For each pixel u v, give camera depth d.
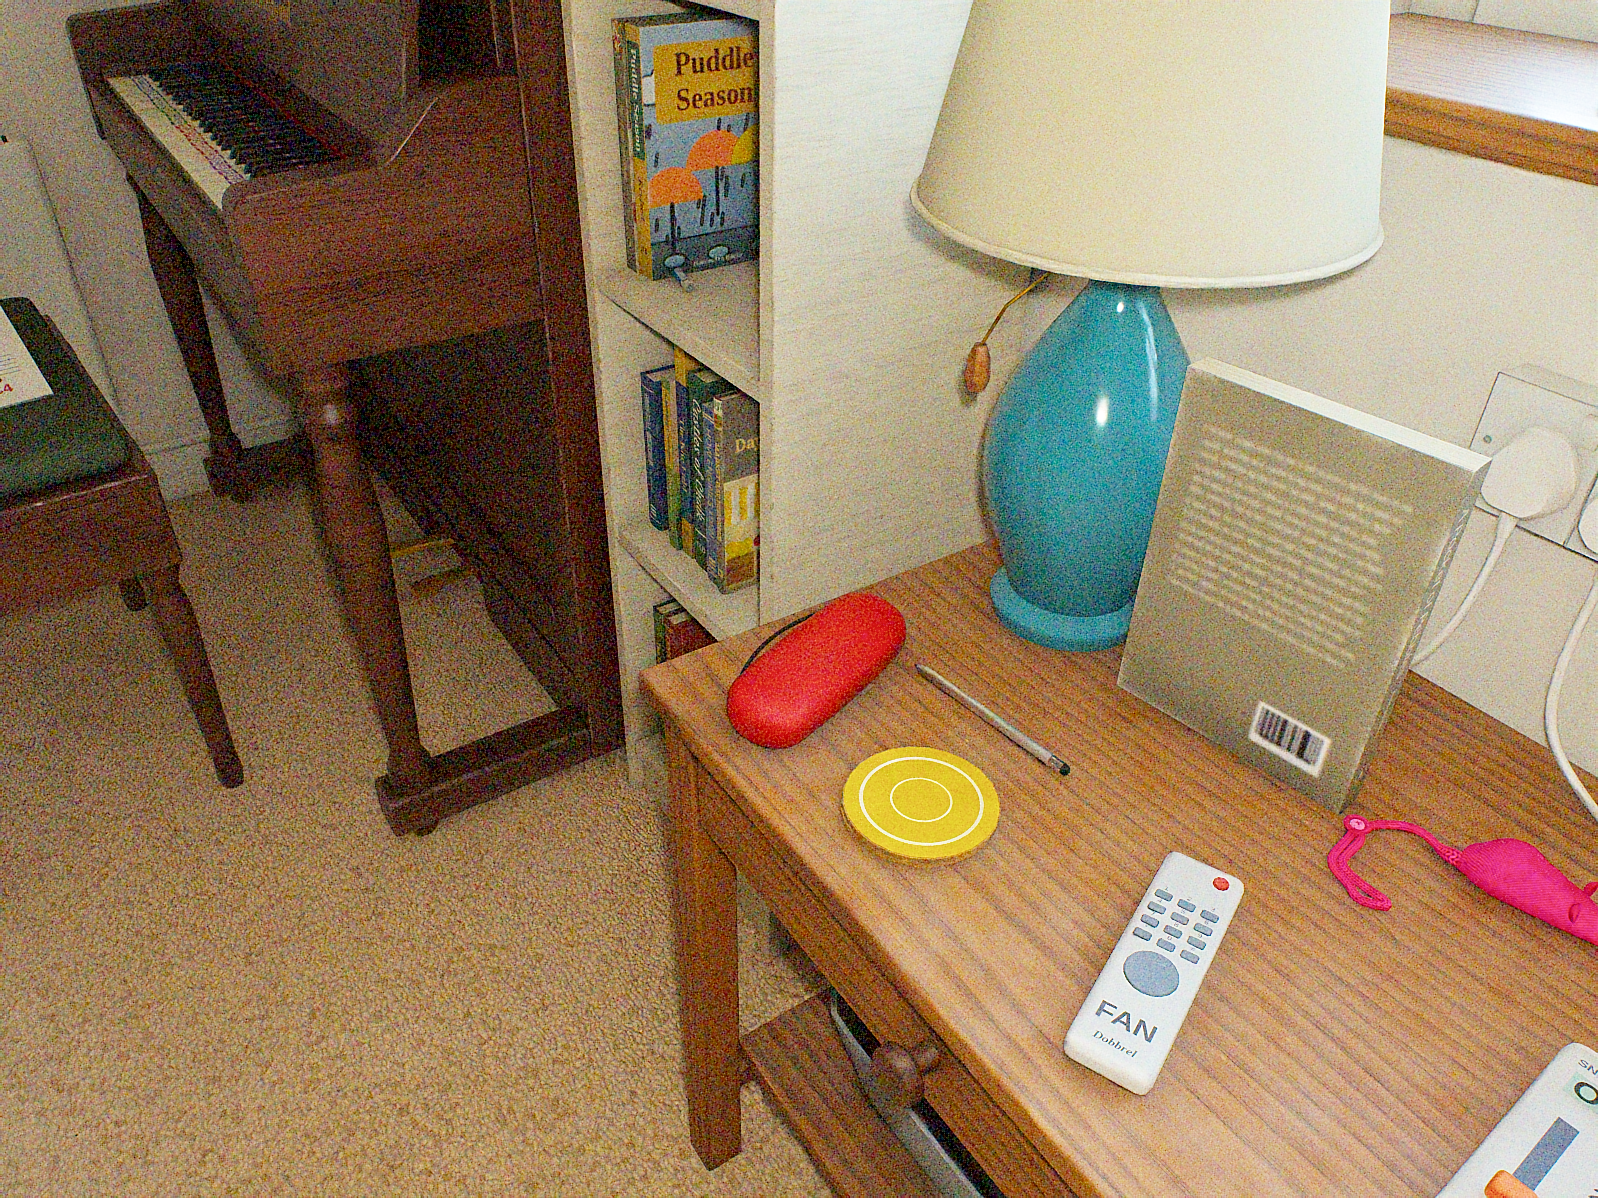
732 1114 1.082
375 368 1.951
